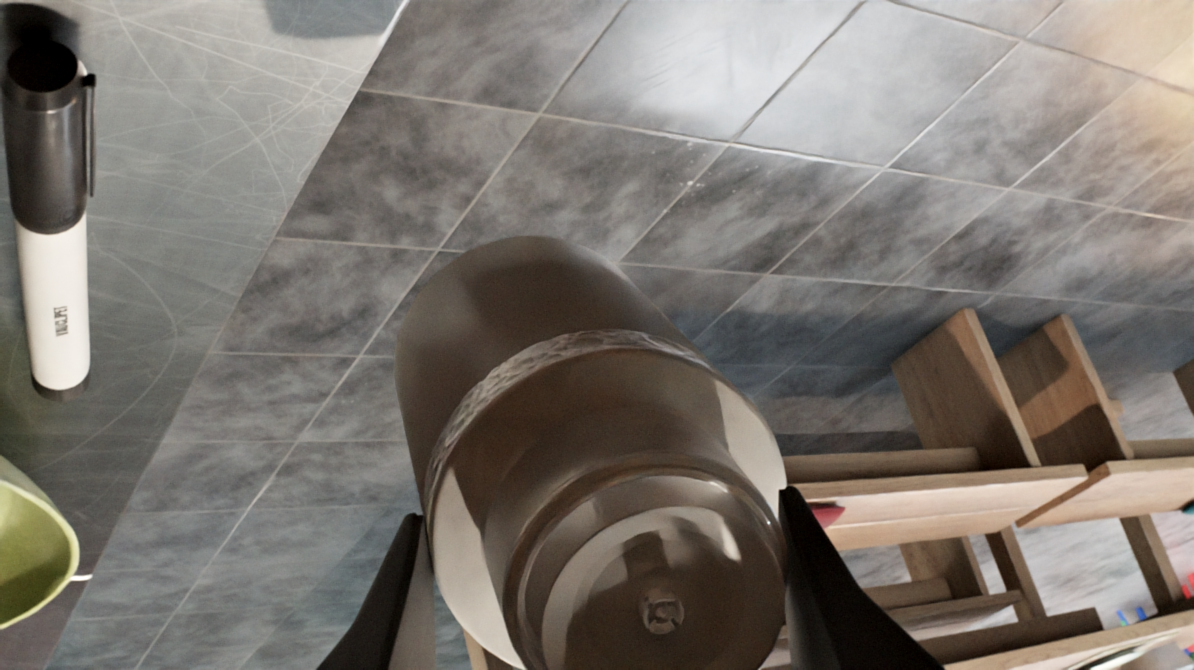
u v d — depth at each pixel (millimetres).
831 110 1956
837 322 2688
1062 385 2995
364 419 2486
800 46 1787
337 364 2255
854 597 172
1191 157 2444
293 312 2057
